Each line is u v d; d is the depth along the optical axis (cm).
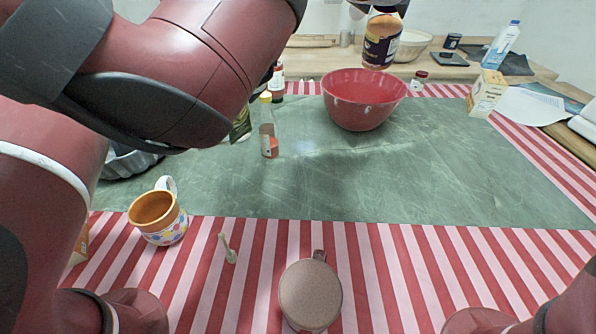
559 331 20.2
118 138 11.7
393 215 52.5
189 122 13.3
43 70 8.0
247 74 15.3
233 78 14.3
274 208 54.2
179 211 45.4
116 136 11.6
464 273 42.8
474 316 36.3
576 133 76.4
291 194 57.4
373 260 44.9
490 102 78.4
